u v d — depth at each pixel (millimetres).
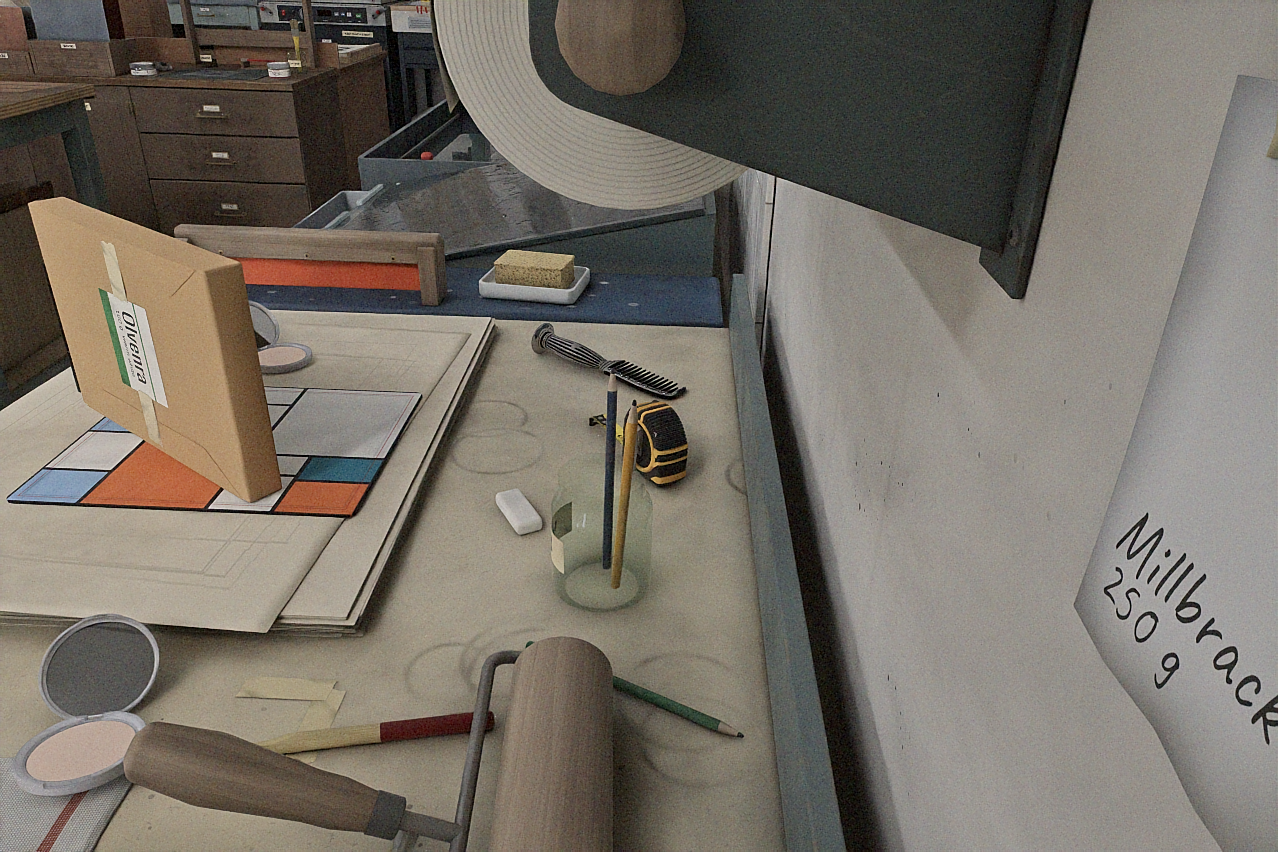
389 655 613
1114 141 249
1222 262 195
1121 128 246
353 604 633
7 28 3828
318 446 814
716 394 978
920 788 405
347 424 852
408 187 1848
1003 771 310
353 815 429
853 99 295
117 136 3937
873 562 512
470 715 552
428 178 1896
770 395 1059
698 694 589
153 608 621
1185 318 208
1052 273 287
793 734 481
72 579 646
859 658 538
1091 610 241
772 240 1104
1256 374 180
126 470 771
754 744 553
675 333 1126
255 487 728
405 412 876
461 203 1617
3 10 3801
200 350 686
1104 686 243
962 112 296
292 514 721
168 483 754
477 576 691
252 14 6128
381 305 1185
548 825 428
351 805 429
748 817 507
